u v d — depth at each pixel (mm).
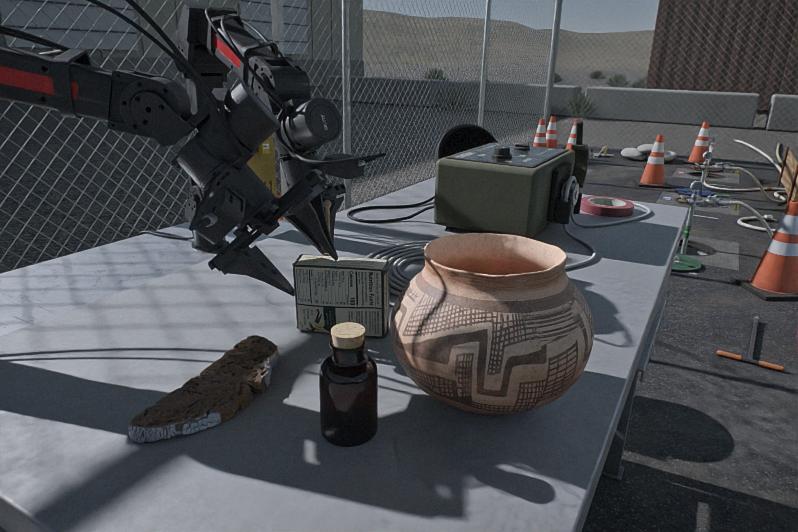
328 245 646
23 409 522
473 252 575
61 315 708
